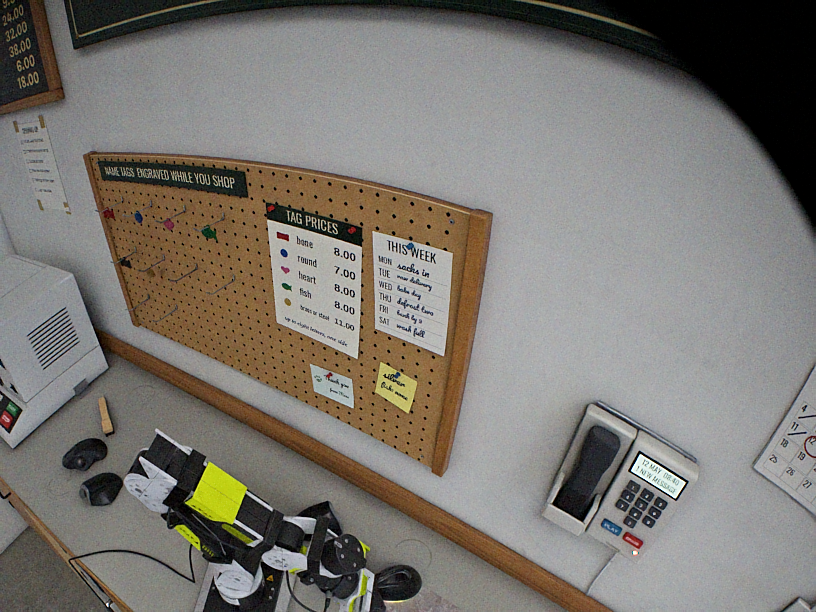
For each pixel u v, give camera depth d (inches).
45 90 33.24
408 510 45.61
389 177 24.74
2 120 41.24
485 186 21.61
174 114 29.52
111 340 61.45
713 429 21.15
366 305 32.00
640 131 14.07
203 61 24.52
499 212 22.23
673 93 11.54
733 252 14.62
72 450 51.78
